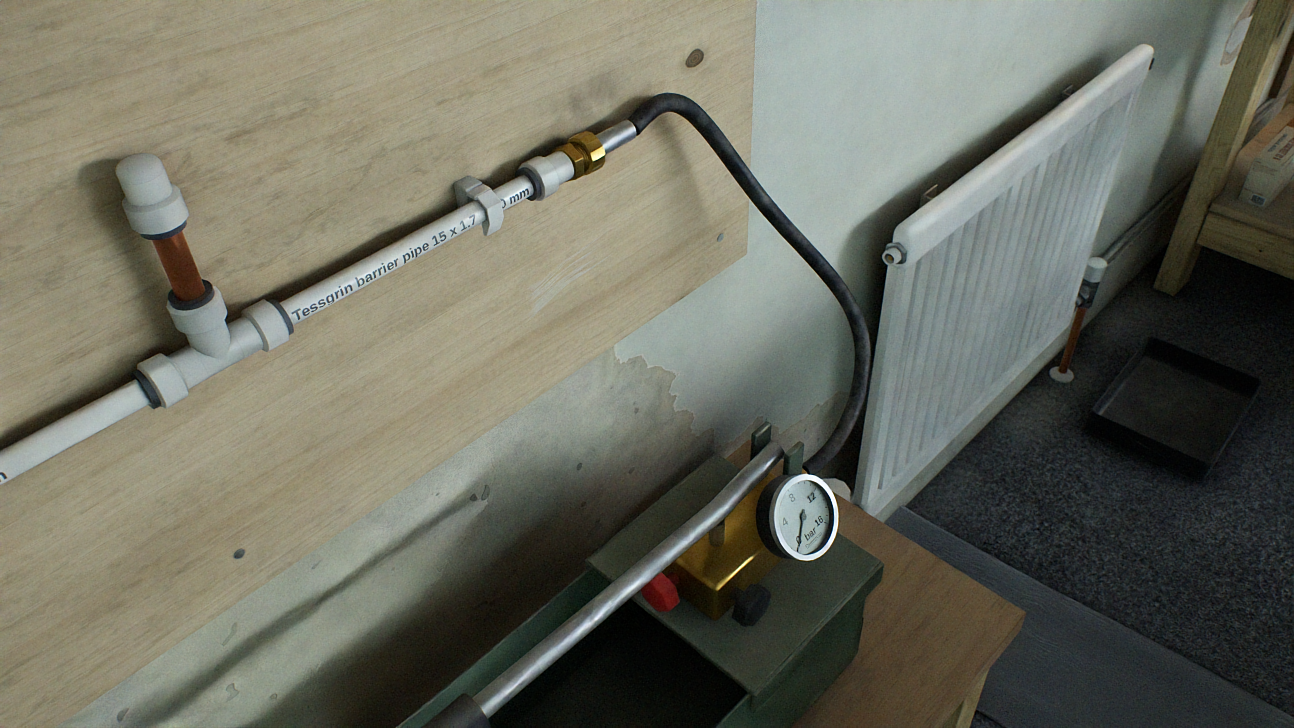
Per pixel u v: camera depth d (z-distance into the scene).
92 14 0.468
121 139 0.503
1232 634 1.491
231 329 0.568
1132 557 1.598
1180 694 1.412
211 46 0.514
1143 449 1.737
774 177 0.982
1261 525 1.635
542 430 0.894
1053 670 1.448
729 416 1.137
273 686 0.791
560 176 0.692
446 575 0.888
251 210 0.572
